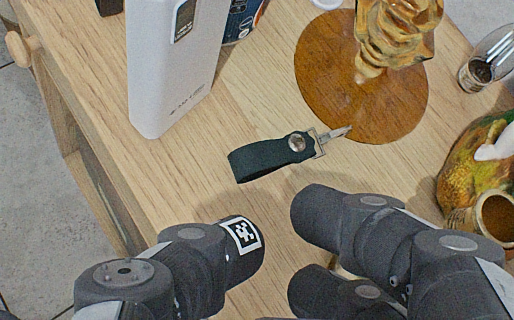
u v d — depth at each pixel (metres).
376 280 0.155
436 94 0.459
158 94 0.328
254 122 0.407
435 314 0.107
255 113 0.411
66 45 0.396
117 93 0.391
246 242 0.190
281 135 0.408
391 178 0.416
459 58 0.481
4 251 1.116
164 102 0.343
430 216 0.411
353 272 0.169
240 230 0.191
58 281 1.118
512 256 0.395
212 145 0.392
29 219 1.152
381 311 0.166
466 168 0.392
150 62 0.296
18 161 1.195
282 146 0.390
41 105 1.258
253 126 0.406
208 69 0.368
